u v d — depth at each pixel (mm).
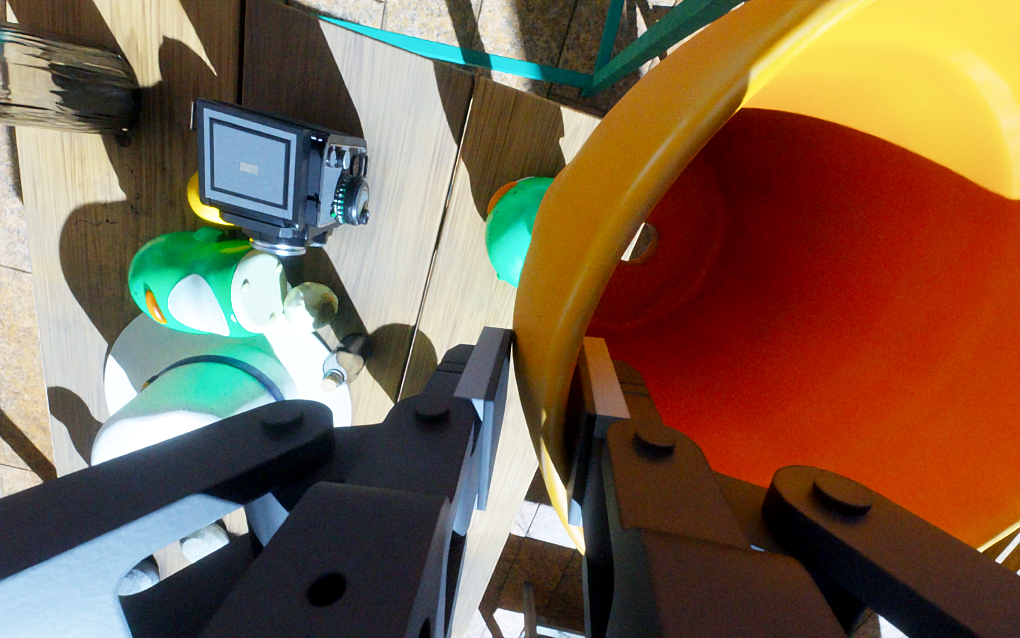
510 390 546
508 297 496
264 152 307
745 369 166
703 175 177
